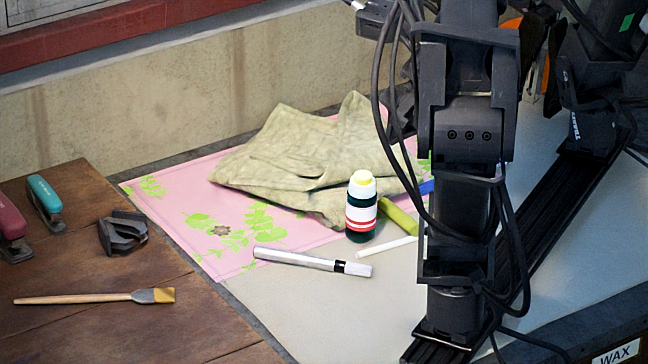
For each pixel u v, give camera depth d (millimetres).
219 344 1590
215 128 2018
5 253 1722
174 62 1934
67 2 1803
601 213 1873
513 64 1316
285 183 1860
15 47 1759
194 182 1936
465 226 1516
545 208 1851
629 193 1911
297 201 1846
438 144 1334
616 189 1920
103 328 1613
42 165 1893
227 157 1946
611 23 1805
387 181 1869
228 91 2002
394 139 1695
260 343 1592
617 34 1830
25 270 1704
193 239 1826
